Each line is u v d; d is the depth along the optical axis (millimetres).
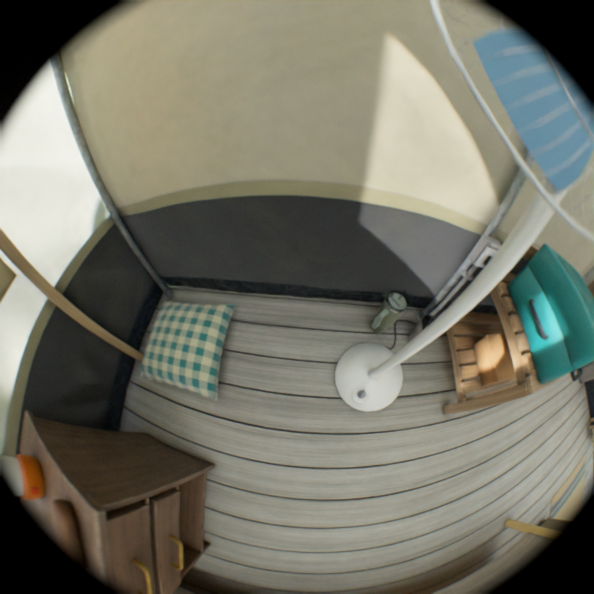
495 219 348
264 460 520
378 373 606
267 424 604
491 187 301
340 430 592
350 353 752
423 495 378
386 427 586
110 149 257
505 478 277
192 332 661
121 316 595
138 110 199
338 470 498
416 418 593
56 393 202
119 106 159
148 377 595
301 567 207
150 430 517
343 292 856
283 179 434
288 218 540
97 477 99
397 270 676
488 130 182
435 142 274
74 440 137
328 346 788
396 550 220
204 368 609
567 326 146
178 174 402
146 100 184
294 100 254
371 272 703
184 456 454
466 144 244
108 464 161
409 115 238
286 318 861
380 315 653
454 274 595
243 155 375
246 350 771
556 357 167
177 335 646
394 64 143
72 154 170
